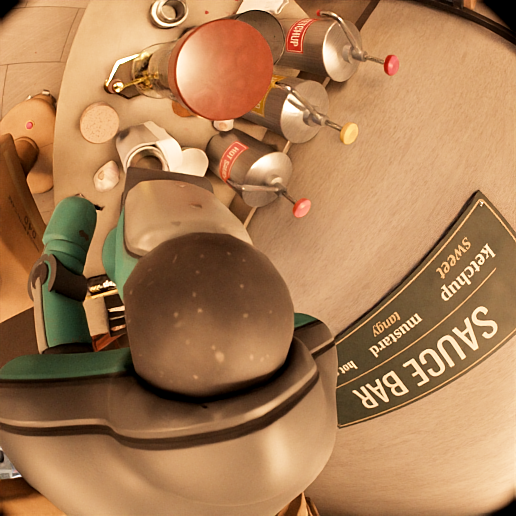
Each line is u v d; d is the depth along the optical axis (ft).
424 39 0.514
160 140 0.858
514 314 0.558
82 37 0.359
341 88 1.198
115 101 0.824
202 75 0.335
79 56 0.445
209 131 1.442
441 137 0.808
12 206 0.731
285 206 1.870
